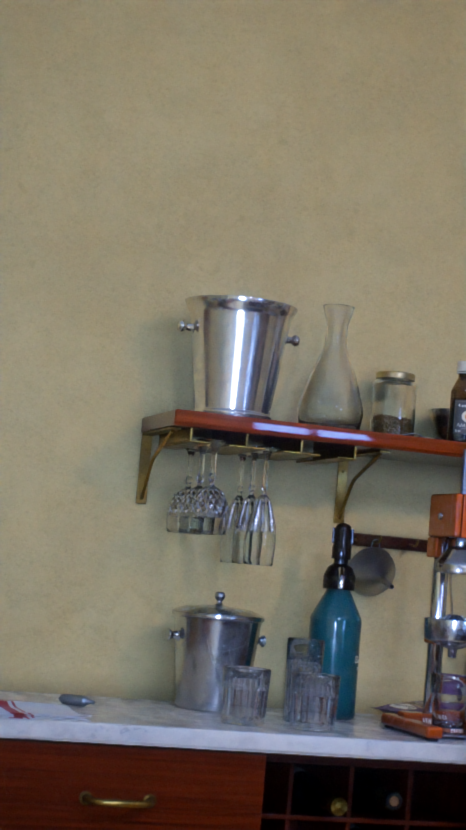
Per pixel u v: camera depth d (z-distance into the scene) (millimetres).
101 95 3019
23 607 2915
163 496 3001
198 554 3013
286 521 3066
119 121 3025
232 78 3094
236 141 3088
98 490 2968
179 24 3071
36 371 2950
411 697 3114
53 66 2996
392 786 2888
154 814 2497
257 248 3085
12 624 2907
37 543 2929
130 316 3006
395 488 3133
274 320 2867
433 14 3222
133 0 3048
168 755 2509
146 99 3043
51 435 2950
